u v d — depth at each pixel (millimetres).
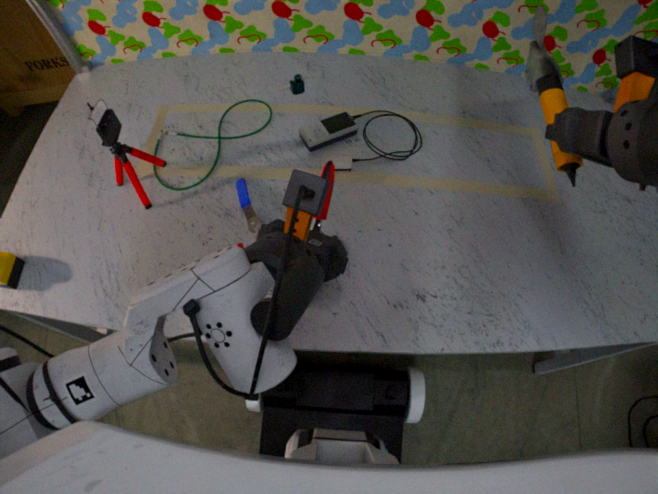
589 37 765
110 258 673
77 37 831
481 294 660
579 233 721
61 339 1331
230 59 923
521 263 688
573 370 1327
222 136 803
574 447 1187
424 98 869
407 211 730
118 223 706
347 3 791
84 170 764
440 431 1241
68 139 808
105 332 1145
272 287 297
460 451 1206
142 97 864
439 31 843
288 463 59
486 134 827
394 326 633
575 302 653
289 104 847
